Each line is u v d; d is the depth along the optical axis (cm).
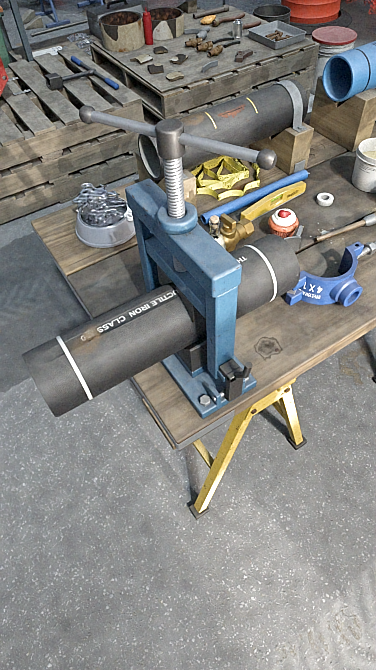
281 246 81.3
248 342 91.5
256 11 351.6
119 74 297.4
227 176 127.0
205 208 120.3
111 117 55.7
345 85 131.5
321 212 117.2
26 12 456.7
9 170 232.2
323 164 131.2
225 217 103.3
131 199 69.6
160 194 68.5
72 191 256.5
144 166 115.9
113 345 69.8
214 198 123.0
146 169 114.3
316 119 140.6
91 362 68.5
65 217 120.4
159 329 72.3
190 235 62.1
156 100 271.2
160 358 75.4
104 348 69.3
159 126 52.2
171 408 82.7
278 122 117.1
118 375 71.5
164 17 309.0
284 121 118.1
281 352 89.6
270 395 104.8
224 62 269.7
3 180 229.7
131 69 269.0
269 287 80.3
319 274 102.9
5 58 289.2
